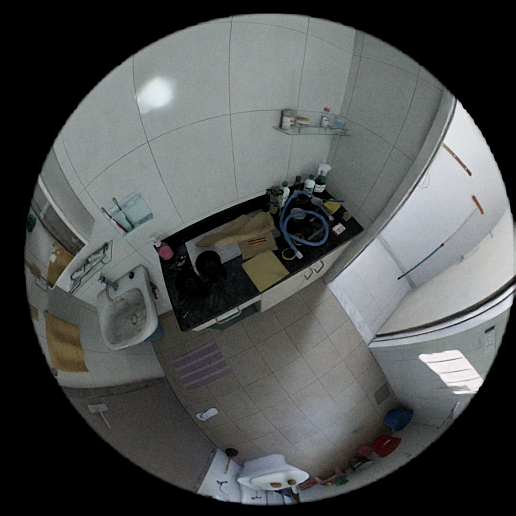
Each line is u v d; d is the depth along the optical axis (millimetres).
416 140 306
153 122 262
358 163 665
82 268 371
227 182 664
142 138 282
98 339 486
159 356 1098
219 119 391
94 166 208
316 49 165
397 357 874
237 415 915
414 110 206
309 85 361
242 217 829
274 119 485
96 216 338
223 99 324
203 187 613
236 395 1023
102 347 486
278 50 173
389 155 479
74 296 398
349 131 580
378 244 1848
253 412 945
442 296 701
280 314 1405
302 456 625
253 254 729
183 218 681
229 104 352
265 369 1164
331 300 1483
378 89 263
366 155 592
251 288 664
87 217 285
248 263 705
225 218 828
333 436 759
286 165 753
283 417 926
